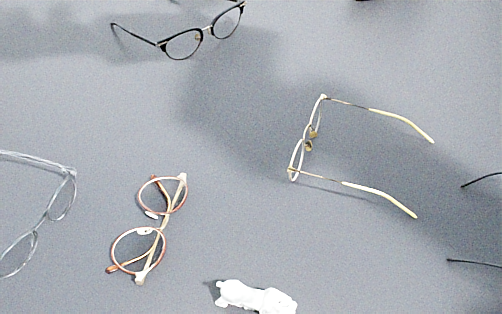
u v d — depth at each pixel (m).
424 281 0.438
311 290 0.436
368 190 0.466
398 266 0.448
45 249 0.474
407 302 0.426
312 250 0.462
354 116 0.573
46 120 0.589
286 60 0.644
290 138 0.555
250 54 0.655
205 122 0.577
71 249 0.473
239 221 0.486
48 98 0.615
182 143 0.557
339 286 0.438
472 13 0.695
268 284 0.442
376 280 0.440
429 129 0.555
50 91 0.623
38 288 0.448
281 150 0.544
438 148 0.537
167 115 0.587
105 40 0.688
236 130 0.566
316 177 0.518
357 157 0.533
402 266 0.448
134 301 0.436
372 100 0.589
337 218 0.484
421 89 0.598
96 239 0.479
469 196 0.494
